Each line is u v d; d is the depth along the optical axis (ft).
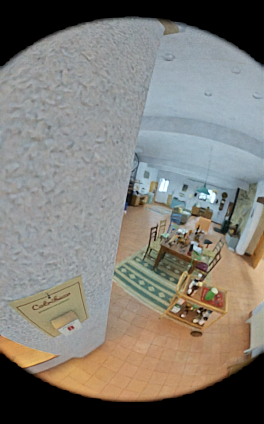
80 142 0.402
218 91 1.861
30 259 0.353
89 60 0.188
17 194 0.270
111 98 0.398
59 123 0.296
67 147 0.368
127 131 0.575
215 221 23.665
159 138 9.326
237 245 11.551
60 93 0.227
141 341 2.746
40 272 0.402
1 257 0.233
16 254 0.294
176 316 3.593
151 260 8.884
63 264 0.515
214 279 6.863
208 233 16.877
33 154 0.274
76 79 0.228
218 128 4.111
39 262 0.394
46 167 0.333
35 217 0.351
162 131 5.593
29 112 0.187
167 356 1.889
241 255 10.141
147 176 28.533
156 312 4.411
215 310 2.478
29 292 0.344
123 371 1.188
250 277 6.289
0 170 0.192
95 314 0.993
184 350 2.054
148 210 23.716
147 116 5.714
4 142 0.168
